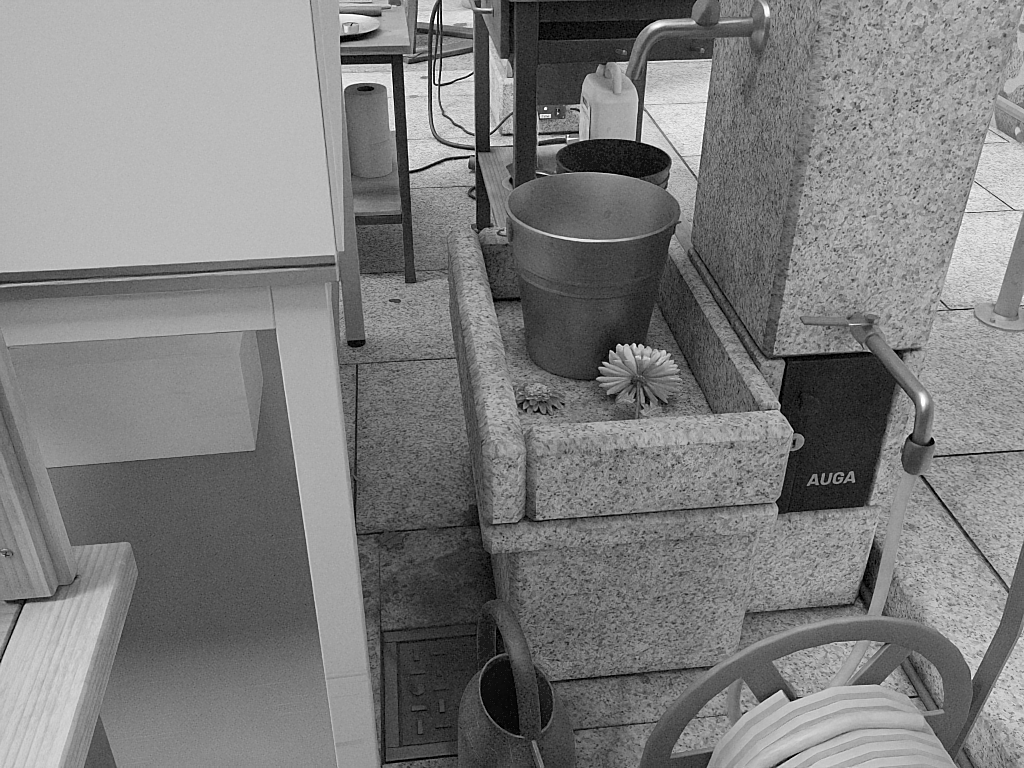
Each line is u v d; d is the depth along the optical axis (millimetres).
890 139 1193
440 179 3234
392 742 1421
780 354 1346
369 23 2393
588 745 1421
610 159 2216
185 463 1583
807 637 972
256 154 680
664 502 1278
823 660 1556
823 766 926
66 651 532
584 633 1452
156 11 622
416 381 2217
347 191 2124
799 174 1208
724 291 1492
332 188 708
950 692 1072
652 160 2169
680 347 1640
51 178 668
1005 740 1325
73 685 513
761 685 1002
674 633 1477
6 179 664
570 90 2722
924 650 1022
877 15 1109
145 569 1382
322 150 686
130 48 632
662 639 1481
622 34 1825
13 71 629
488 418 1251
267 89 658
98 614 554
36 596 557
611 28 1816
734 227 1431
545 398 1490
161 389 1524
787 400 1391
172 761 1126
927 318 1345
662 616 1454
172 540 1432
